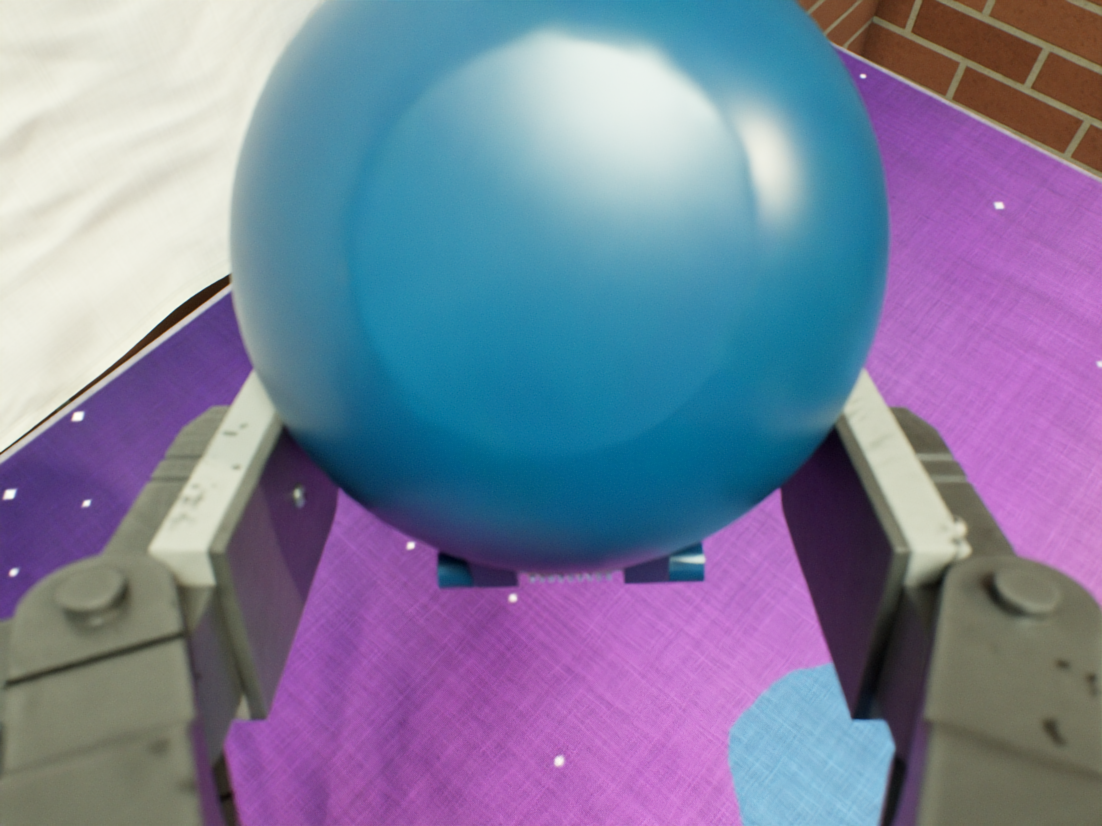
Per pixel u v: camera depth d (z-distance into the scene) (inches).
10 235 16.11
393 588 17.11
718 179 2.86
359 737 15.75
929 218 21.71
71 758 2.18
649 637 16.62
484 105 2.84
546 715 15.93
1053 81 52.66
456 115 2.84
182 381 19.45
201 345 19.92
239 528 3.30
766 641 16.57
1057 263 21.01
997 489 18.10
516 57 2.81
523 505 3.15
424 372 2.99
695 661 16.40
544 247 2.90
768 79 2.91
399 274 2.93
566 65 2.81
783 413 3.15
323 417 3.21
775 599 16.97
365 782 15.38
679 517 3.28
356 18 3.00
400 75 2.86
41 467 18.42
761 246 2.90
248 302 3.29
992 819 2.01
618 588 17.09
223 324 20.20
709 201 2.87
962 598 2.89
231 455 3.64
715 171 2.85
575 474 3.07
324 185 2.94
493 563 3.58
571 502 3.14
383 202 2.90
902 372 19.51
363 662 16.40
